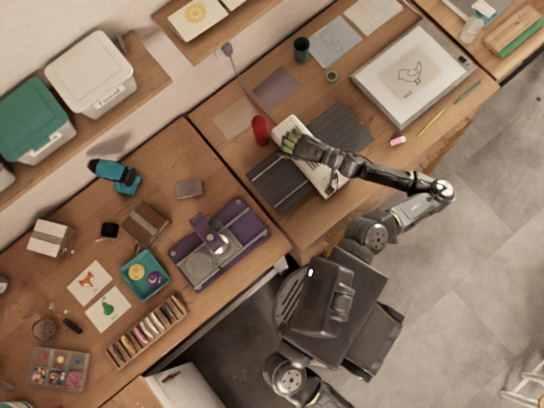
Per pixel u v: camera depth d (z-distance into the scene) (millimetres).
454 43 1887
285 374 1208
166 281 1690
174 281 1694
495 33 1863
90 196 1783
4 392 1628
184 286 1688
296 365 1221
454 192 1463
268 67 1899
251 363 2459
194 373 2279
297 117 1843
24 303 1699
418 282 2517
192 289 1684
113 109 1268
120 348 1622
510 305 2469
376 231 1287
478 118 2718
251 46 1817
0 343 1669
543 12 1904
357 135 1773
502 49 1853
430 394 2385
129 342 1621
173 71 1610
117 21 1267
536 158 2648
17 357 1655
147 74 1288
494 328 2446
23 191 1232
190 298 1677
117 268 1714
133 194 1760
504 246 2542
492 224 2572
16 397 1622
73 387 1606
